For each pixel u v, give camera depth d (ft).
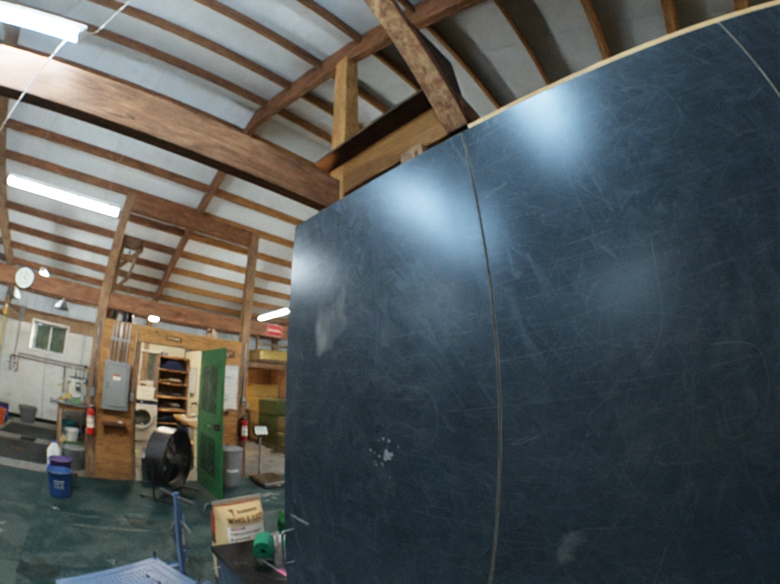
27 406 14.991
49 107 3.058
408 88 10.145
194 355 23.187
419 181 2.103
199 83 11.714
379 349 2.034
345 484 1.942
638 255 1.032
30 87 2.704
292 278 3.024
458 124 4.553
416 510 1.511
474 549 1.193
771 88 0.442
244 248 21.415
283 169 5.672
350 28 7.677
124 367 12.067
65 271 18.459
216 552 3.087
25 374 15.679
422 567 1.345
